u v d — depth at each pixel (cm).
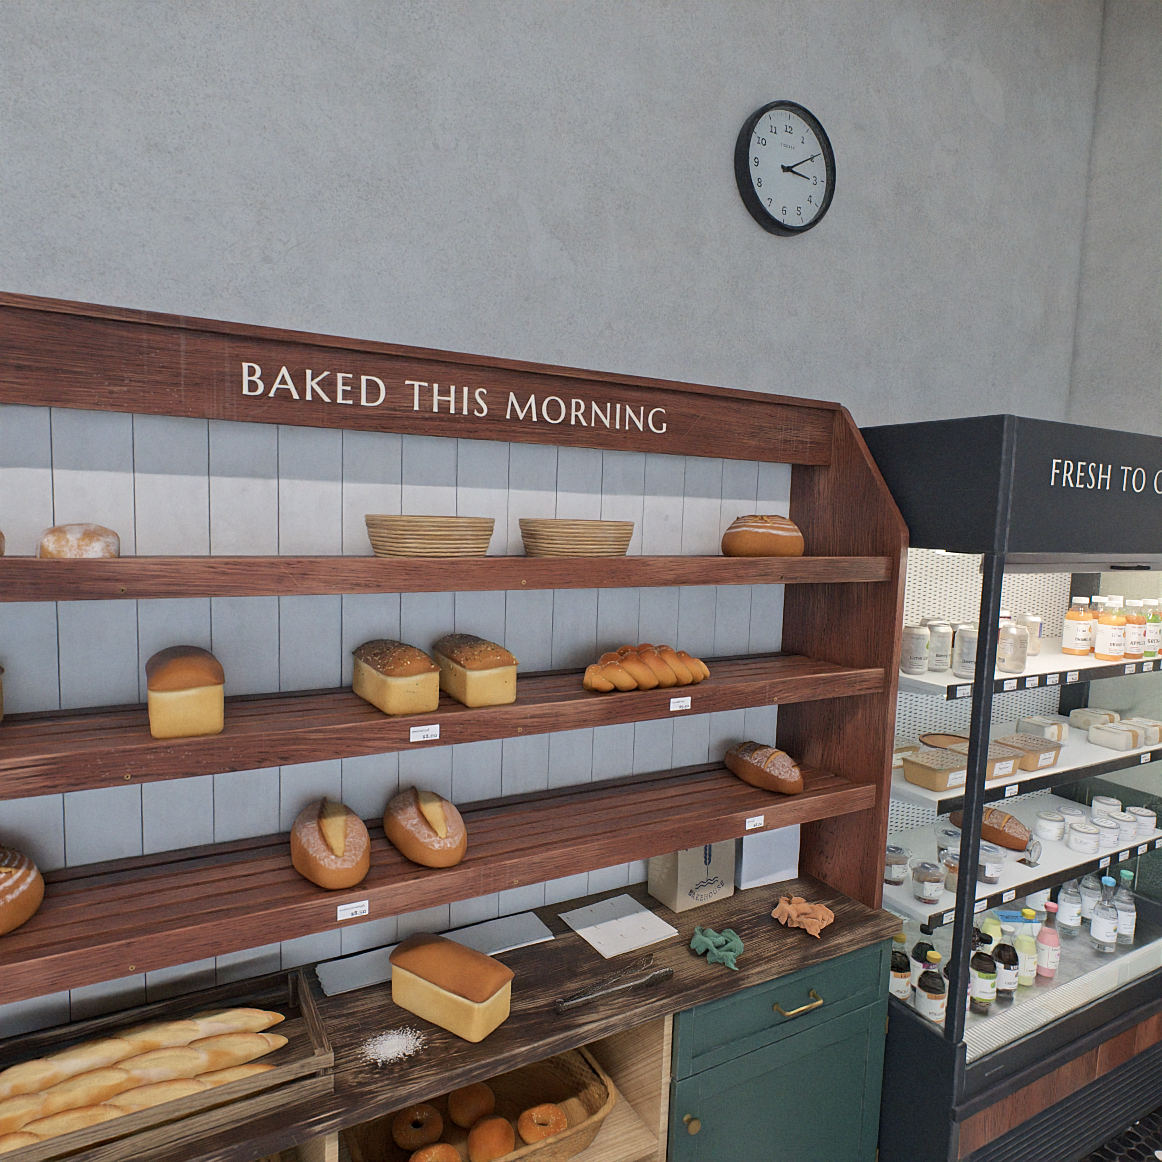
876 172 219.7
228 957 154.8
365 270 155.4
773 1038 173.7
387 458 160.1
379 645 147.2
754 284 202.8
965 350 245.9
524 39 166.4
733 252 198.5
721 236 196.2
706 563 158.6
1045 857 224.4
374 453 158.7
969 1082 181.5
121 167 134.1
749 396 183.8
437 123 159.3
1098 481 184.0
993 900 200.3
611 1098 162.9
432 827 143.9
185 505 143.0
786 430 193.1
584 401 164.9
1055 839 235.6
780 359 209.6
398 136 155.8
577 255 177.5
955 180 235.8
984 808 238.2
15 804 135.0
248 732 119.9
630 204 182.8
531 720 142.7
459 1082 133.9
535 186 170.9
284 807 157.1
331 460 154.7
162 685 118.0
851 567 179.1
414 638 166.7
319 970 159.9
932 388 240.2
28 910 118.8
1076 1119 208.3
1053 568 186.9
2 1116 114.5
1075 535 181.7
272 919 123.7
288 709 140.5
